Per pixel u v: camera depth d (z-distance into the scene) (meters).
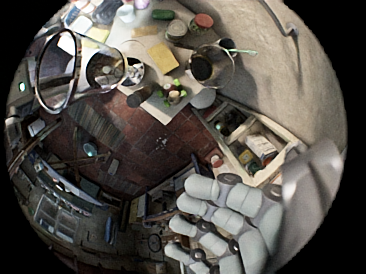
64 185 0.691
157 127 1.428
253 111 0.560
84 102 1.071
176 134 1.520
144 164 1.772
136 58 0.281
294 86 0.152
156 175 1.963
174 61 0.306
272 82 0.247
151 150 1.623
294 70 0.114
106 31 0.188
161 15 0.192
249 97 0.517
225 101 0.875
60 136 1.244
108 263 0.658
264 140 0.533
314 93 0.082
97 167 1.733
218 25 0.214
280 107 0.294
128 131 1.407
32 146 0.428
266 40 0.126
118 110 1.231
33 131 0.662
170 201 2.084
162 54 0.288
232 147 0.635
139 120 1.344
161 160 1.757
